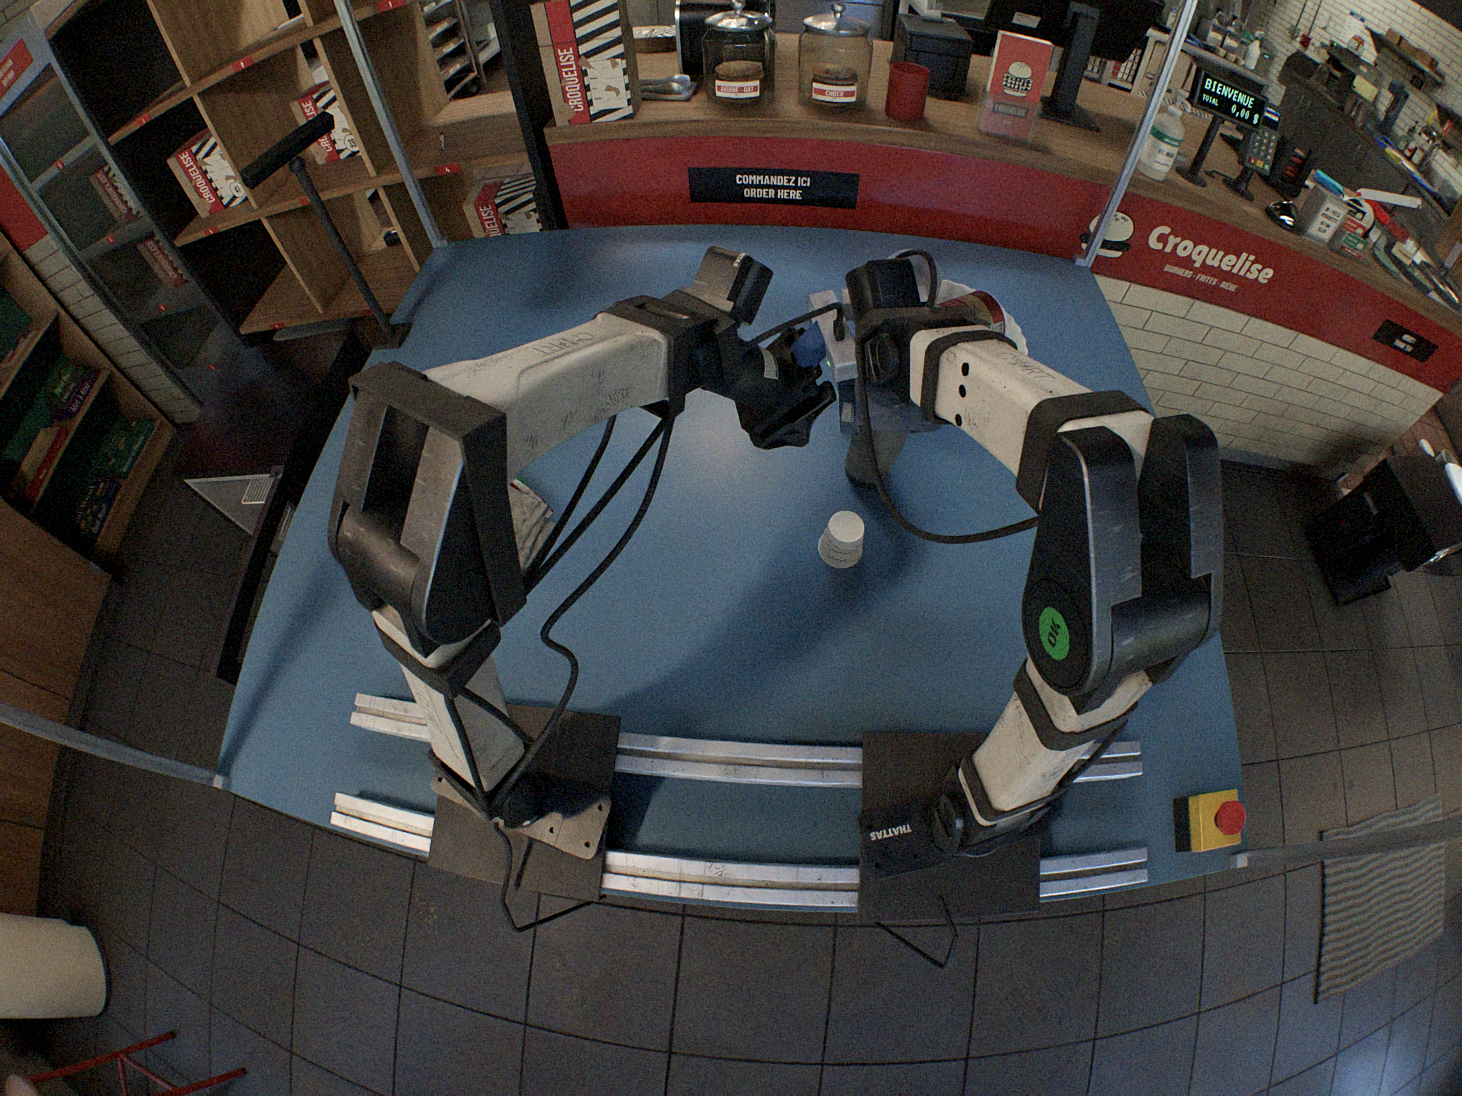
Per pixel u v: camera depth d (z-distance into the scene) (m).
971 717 0.633
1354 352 1.033
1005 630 0.680
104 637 1.434
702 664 0.676
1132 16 0.762
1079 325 0.933
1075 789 0.584
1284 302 0.997
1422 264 0.850
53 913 0.924
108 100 0.676
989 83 0.823
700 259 1.021
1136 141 0.748
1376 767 1.088
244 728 0.635
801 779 0.574
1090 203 0.951
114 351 1.448
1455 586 1.327
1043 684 0.294
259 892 1.097
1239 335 1.133
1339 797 1.075
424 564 0.252
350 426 0.264
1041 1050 0.917
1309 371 1.152
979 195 0.998
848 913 1.116
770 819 0.593
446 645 0.302
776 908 0.548
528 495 0.738
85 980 0.773
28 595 1.053
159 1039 0.774
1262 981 0.883
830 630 0.690
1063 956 1.021
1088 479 0.213
